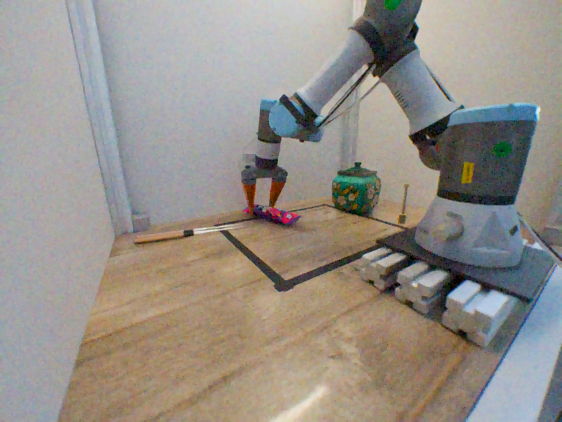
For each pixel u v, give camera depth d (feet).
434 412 0.534
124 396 0.582
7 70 0.570
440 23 1.990
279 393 0.587
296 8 2.247
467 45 1.854
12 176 0.522
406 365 0.655
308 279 1.106
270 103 1.586
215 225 1.928
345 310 0.889
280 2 2.145
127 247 1.510
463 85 1.920
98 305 0.936
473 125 0.888
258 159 1.827
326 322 0.829
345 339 0.752
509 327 0.782
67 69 1.138
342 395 0.579
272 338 0.762
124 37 1.591
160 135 1.852
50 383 0.528
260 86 2.225
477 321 0.705
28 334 0.481
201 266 1.248
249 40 2.069
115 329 0.807
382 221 1.960
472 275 0.854
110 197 1.653
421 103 1.251
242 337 0.768
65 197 0.836
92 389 0.599
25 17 0.724
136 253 1.419
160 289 1.043
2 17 0.580
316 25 2.413
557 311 0.862
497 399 0.565
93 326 0.822
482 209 0.914
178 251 1.439
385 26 0.986
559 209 1.476
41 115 0.739
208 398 0.577
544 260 0.951
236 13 1.957
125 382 0.618
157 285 1.075
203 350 0.719
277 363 0.671
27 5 0.753
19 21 0.676
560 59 1.450
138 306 0.929
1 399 0.374
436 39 2.037
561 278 1.079
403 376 0.624
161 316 0.871
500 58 1.697
